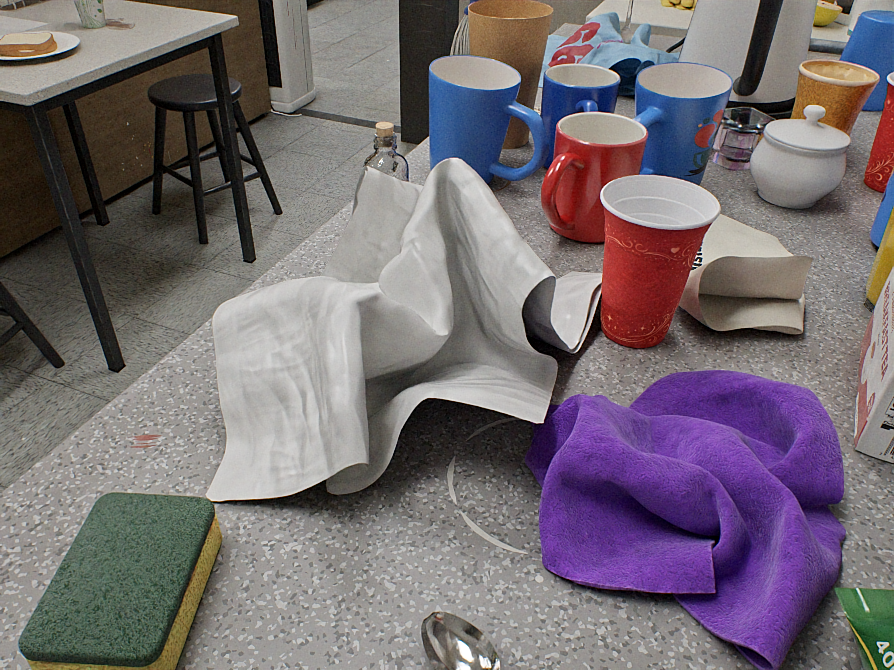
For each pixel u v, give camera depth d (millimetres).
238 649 344
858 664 345
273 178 2848
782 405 435
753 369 523
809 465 406
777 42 853
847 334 560
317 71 3941
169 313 2104
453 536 399
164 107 2241
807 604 339
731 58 871
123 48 1665
